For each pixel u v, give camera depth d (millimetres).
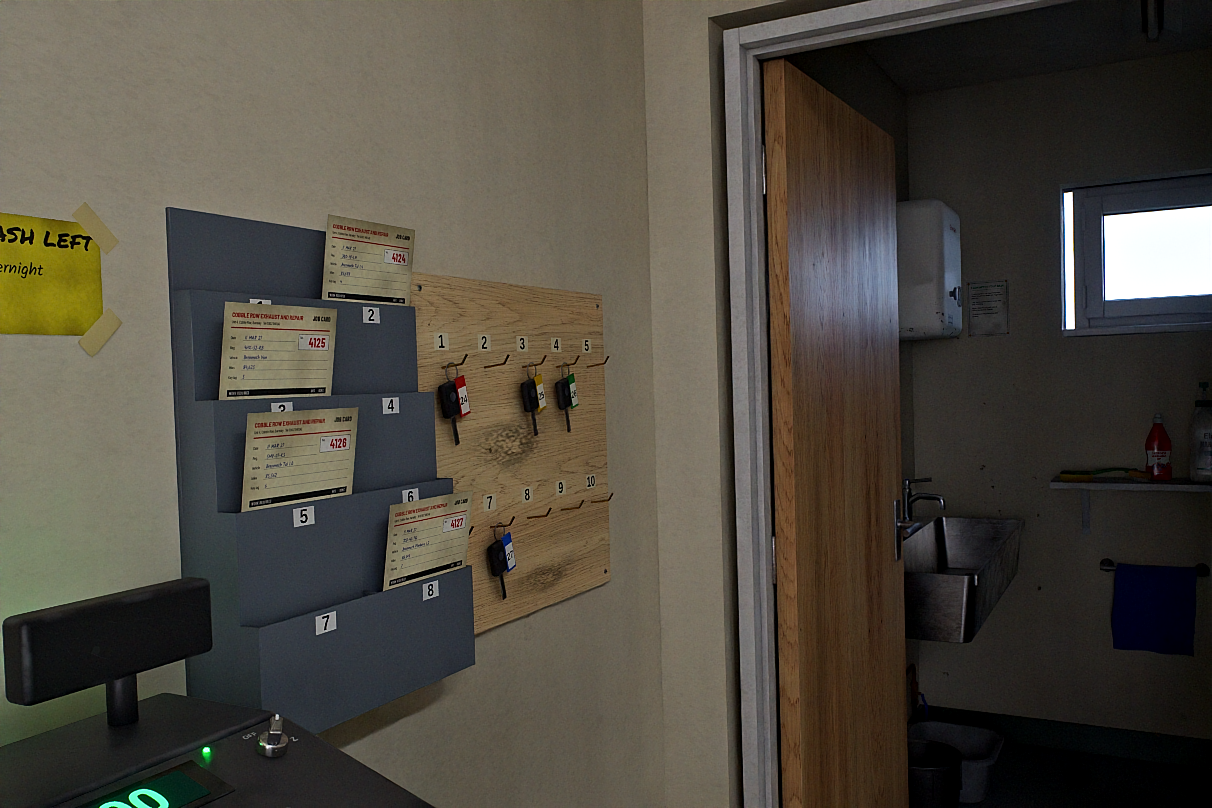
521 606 1467
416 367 1246
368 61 1220
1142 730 3594
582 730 1652
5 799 616
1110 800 3261
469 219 1396
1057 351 3673
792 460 1890
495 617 1409
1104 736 3640
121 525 922
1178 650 3455
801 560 1919
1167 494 3526
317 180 1143
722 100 1875
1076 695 3691
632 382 1825
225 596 950
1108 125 3565
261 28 1074
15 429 838
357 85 1203
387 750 1235
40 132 860
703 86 1827
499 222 1460
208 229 1004
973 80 3712
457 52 1377
